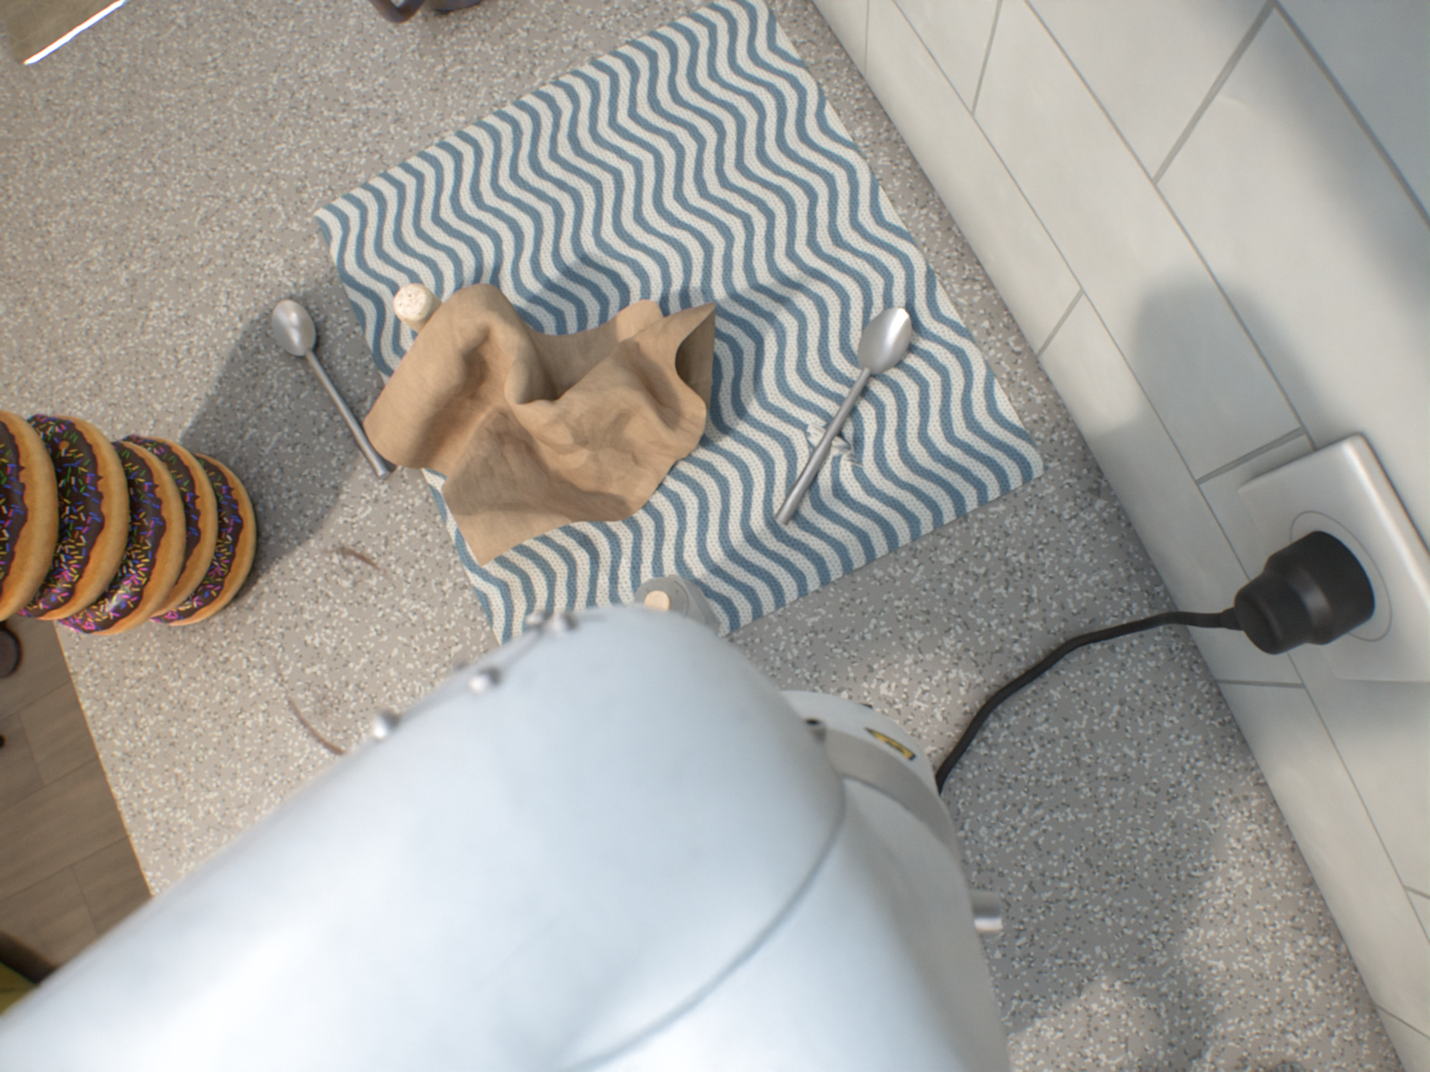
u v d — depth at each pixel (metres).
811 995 0.112
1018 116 0.379
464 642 0.519
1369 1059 0.445
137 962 0.086
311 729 0.521
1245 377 0.315
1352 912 0.427
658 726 0.115
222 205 0.571
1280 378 0.294
